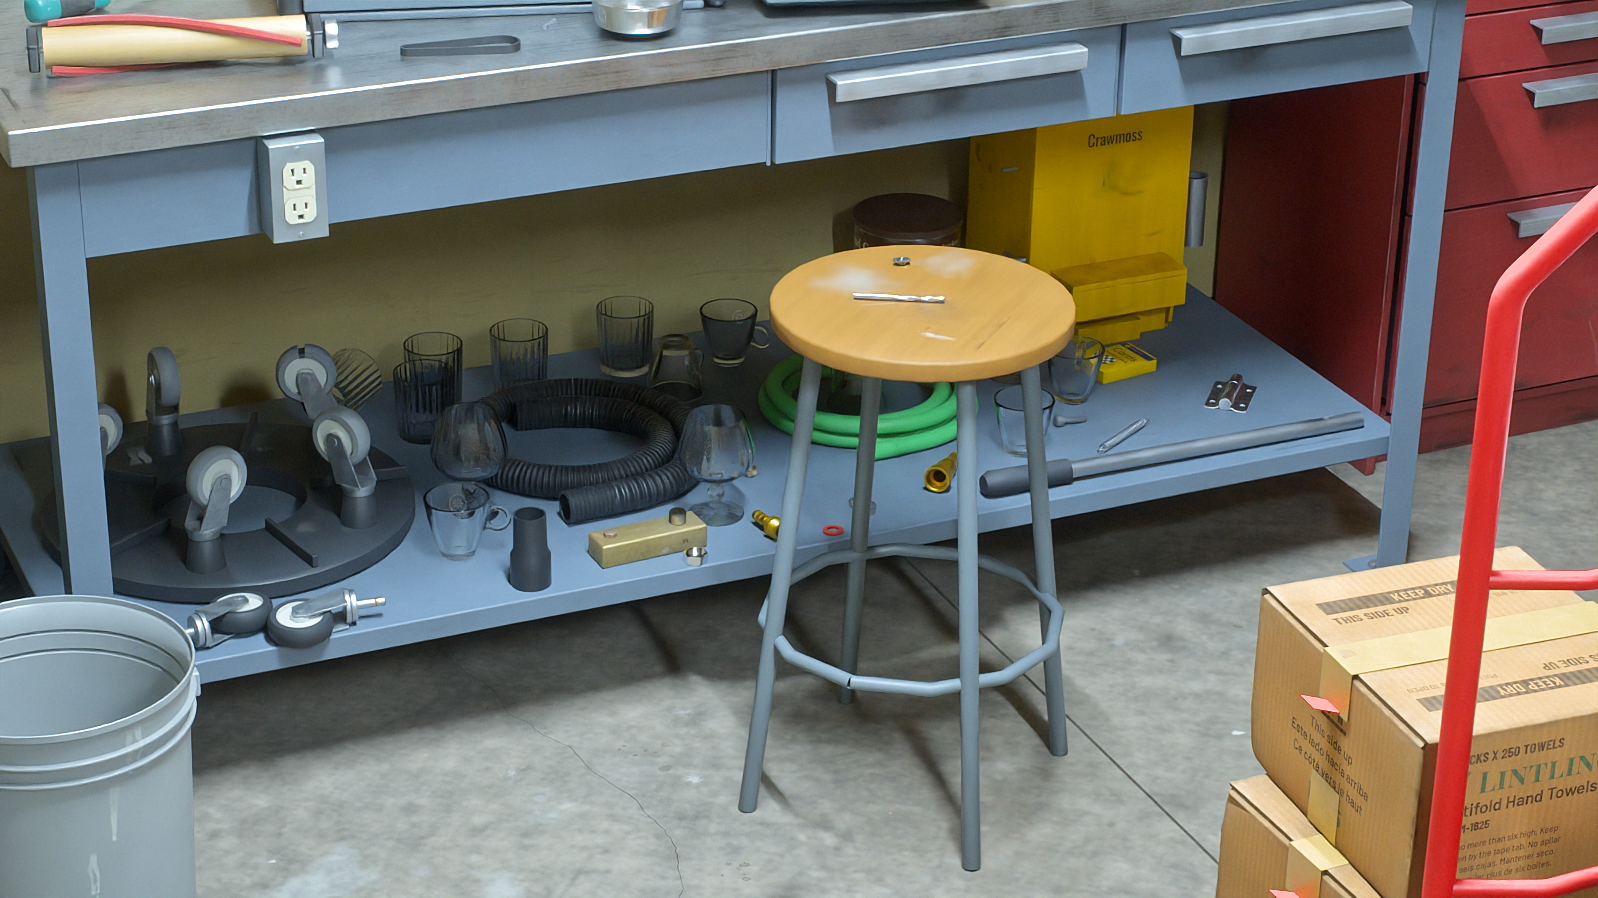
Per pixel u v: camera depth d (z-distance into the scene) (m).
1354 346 4.614
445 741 3.937
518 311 4.488
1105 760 3.921
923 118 3.759
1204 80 3.901
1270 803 2.826
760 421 4.305
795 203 4.602
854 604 3.951
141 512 3.973
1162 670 4.123
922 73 3.694
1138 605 4.280
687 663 4.120
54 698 3.525
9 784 3.250
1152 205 4.512
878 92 3.681
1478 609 2.502
